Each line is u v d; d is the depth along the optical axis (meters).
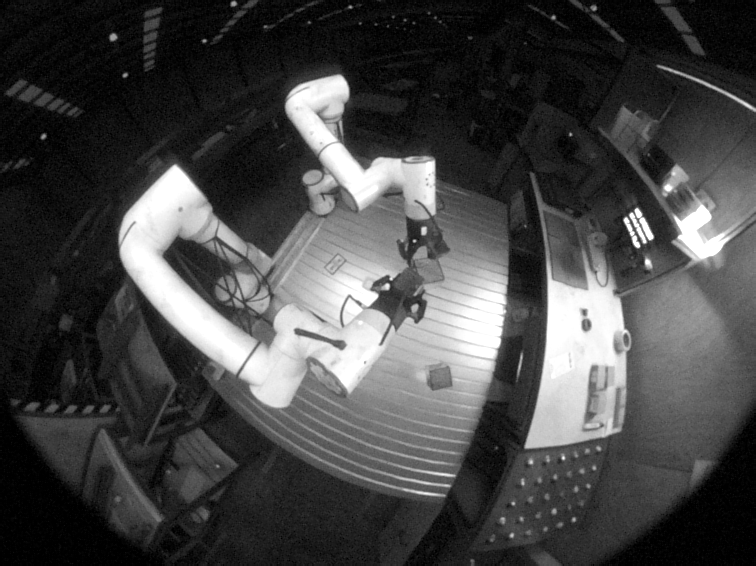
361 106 2.240
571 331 0.386
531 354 0.425
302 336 0.207
